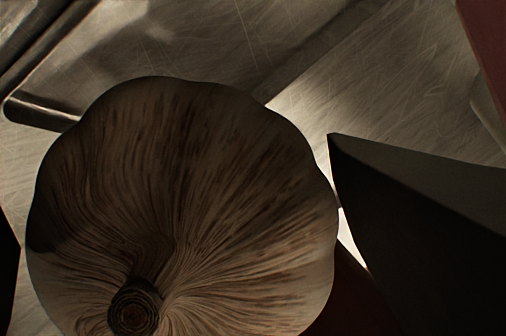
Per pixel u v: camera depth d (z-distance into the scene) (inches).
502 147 19.96
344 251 9.53
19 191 13.42
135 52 11.28
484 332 2.75
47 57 9.88
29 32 9.98
